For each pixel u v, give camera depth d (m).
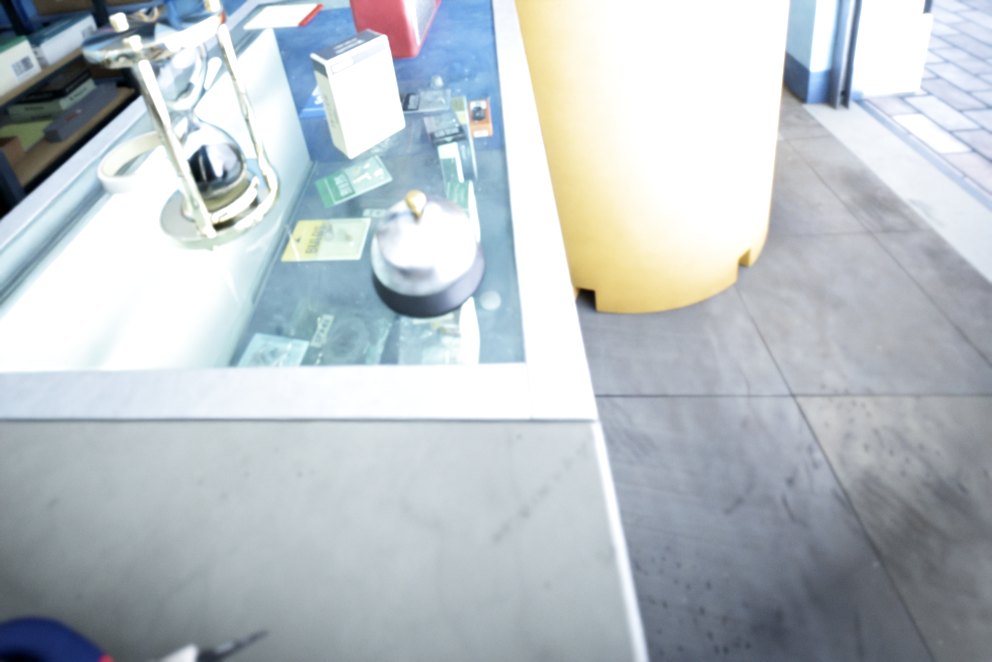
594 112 1.079
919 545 0.839
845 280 1.264
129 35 0.396
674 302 1.255
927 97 1.832
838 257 1.323
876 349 1.114
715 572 0.847
